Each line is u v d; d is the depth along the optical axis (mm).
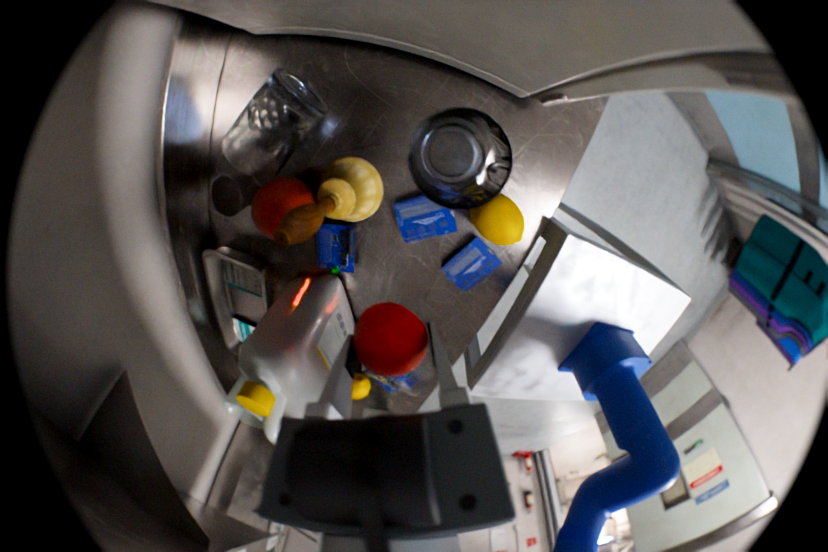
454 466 71
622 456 1850
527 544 1961
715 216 971
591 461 4618
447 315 375
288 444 83
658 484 138
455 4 73
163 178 165
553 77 115
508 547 1915
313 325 251
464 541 1963
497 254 314
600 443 3560
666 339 1733
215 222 290
